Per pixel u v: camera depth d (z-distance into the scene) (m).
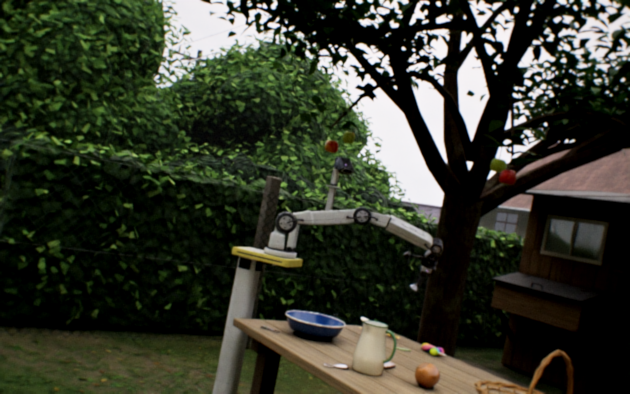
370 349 1.961
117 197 4.536
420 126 3.815
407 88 3.747
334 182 2.954
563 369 5.768
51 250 4.323
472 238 3.941
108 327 4.687
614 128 3.873
